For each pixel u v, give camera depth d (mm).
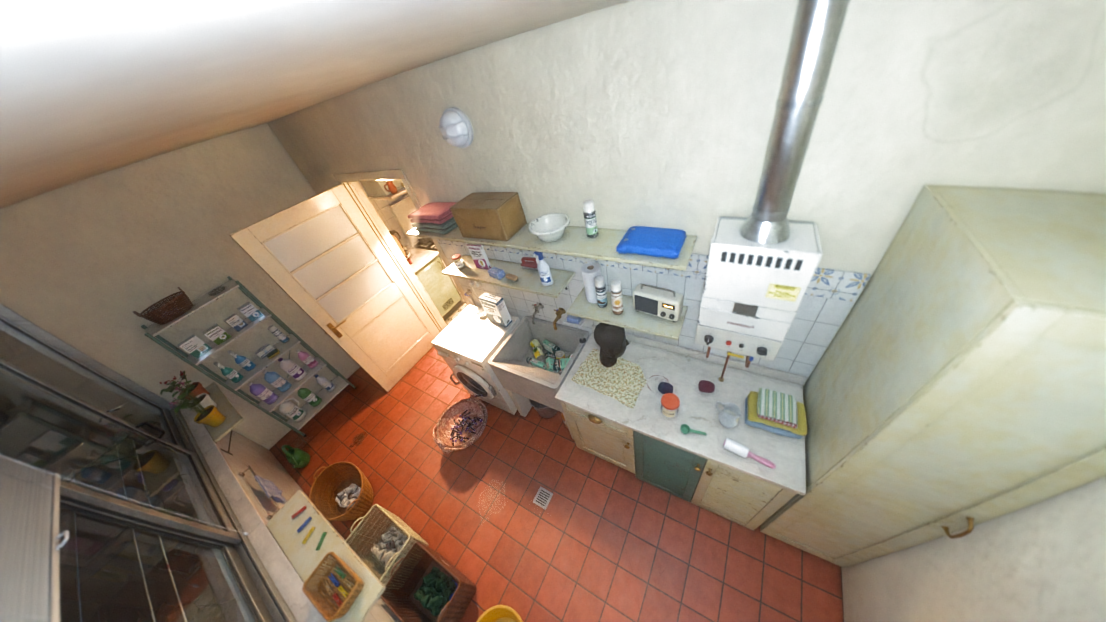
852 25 740
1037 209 688
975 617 827
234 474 1748
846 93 831
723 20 857
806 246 978
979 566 862
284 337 2824
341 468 2502
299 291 2375
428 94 1530
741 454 1355
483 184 1772
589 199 1423
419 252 3777
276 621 1145
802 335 1407
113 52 261
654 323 1578
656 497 2060
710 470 1519
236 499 1609
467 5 511
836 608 1488
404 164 1992
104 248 1877
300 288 2378
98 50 245
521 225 1752
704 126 1062
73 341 1822
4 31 168
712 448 1432
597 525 2001
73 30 199
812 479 1229
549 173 1507
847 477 1057
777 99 831
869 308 1073
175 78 415
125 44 254
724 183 1155
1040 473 691
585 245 1467
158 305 2125
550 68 1176
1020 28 605
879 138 858
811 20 666
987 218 699
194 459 1783
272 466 2573
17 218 1556
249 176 2475
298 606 1188
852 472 1026
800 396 1534
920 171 857
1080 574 612
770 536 1776
